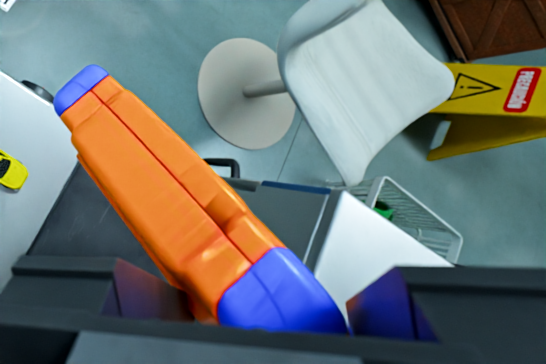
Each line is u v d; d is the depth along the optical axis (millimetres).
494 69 1569
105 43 1621
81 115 189
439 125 1885
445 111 1588
